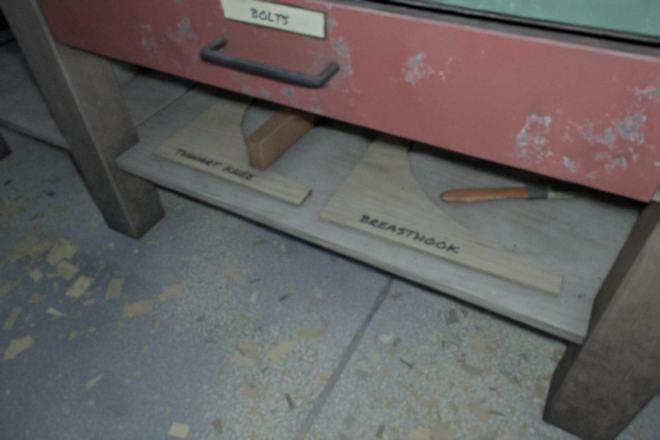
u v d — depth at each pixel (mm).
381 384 759
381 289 890
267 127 812
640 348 537
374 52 465
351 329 831
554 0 367
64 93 778
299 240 983
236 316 857
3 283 928
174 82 1069
